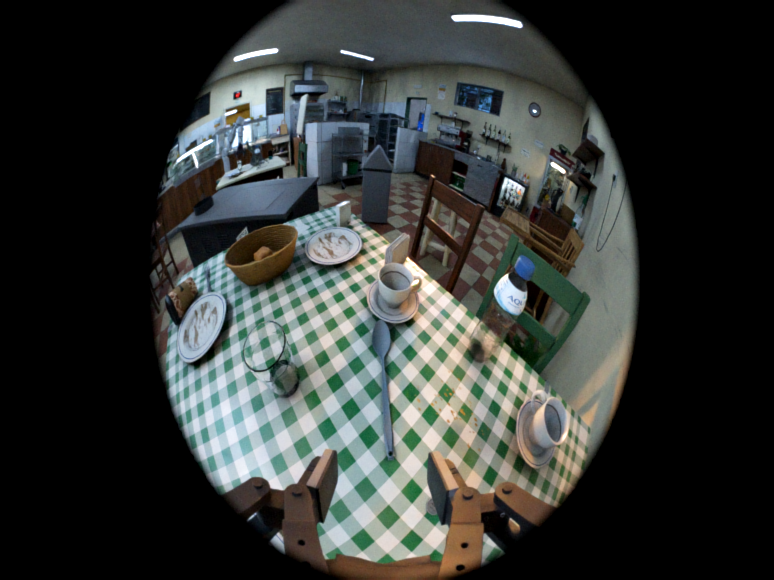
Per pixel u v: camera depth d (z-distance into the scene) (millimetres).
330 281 450
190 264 1314
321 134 2842
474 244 2433
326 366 300
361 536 126
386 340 350
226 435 158
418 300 424
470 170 3688
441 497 58
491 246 2502
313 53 2990
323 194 3002
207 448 119
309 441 208
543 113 2265
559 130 2134
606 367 280
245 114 6296
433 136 4658
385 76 4939
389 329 378
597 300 517
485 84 2963
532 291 1554
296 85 3406
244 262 424
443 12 1320
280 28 1343
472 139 3851
